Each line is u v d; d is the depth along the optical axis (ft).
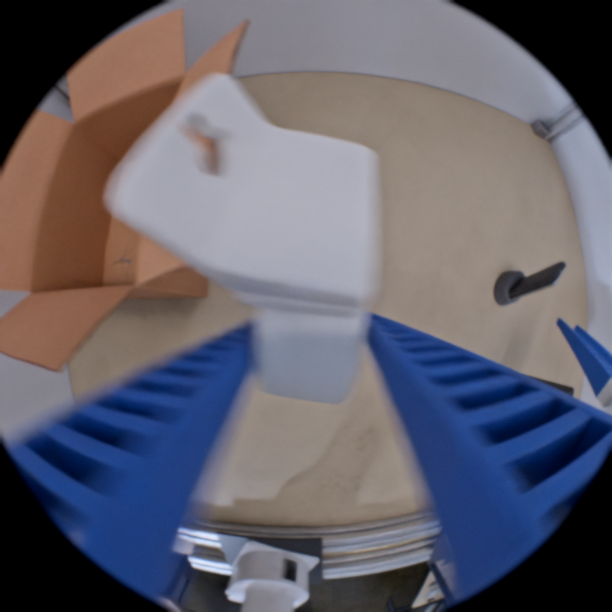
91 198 0.908
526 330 1.125
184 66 0.581
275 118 1.144
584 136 0.758
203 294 1.065
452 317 1.122
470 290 1.127
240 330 0.285
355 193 0.206
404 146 1.146
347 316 0.224
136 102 0.671
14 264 0.494
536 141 1.172
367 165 0.222
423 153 1.146
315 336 0.252
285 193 0.196
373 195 0.211
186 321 1.110
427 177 1.142
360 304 0.194
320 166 0.212
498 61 0.716
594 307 1.059
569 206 1.159
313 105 1.149
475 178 1.147
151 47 0.473
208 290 1.115
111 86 0.549
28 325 0.396
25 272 0.550
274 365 0.260
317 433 1.102
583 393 1.091
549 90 0.708
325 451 1.099
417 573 3.379
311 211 0.193
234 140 0.183
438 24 0.614
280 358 0.257
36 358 0.303
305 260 0.179
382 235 1.129
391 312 1.120
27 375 0.730
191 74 0.543
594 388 0.345
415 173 1.142
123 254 1.094
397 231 1.131
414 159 1.144
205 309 1.113
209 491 1.084
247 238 0.178
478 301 1.126
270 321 0.256
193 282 0.956
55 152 0.570
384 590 3.352
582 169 0.926
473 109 1.167
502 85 0.913
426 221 1.134
